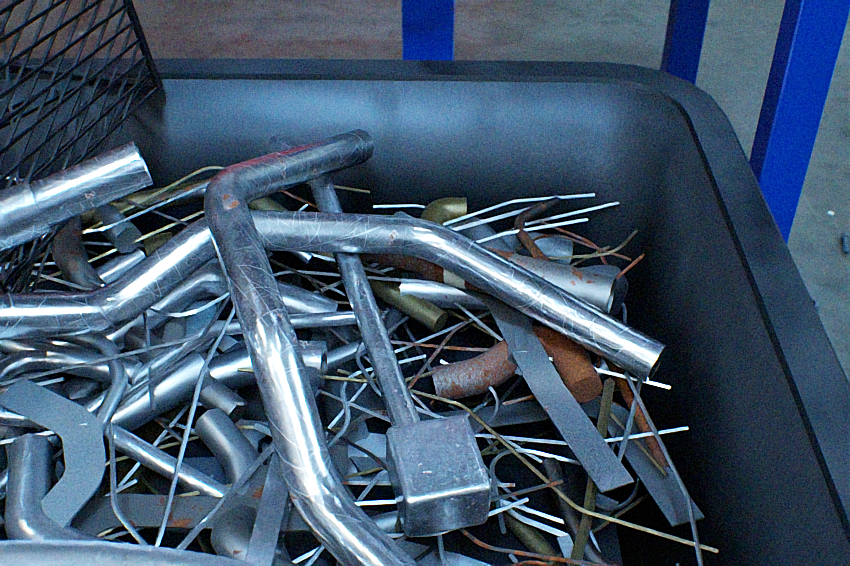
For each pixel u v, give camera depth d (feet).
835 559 1.203
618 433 1.772
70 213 1.488
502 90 2.135
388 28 4.745
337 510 1.337
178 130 2.191
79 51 1.802
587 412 1.840
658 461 1.725
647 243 2.147
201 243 1.685
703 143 1.905
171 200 2.027
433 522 1.455
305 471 1.361
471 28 4.748
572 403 1.704
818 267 3.278
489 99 2.146
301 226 1.751
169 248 1.677
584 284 1.833
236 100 2.154
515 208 2.278
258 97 2.150
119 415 1.624
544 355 1.802
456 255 1.818
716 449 1.623
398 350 1.910
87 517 1.450
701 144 1.902
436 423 1.514
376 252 1.834
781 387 1.414
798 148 2.067
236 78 2.133
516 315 1.888
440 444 1.485
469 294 1.949
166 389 1.659
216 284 1.852
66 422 1.524
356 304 1.747
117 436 1.562
